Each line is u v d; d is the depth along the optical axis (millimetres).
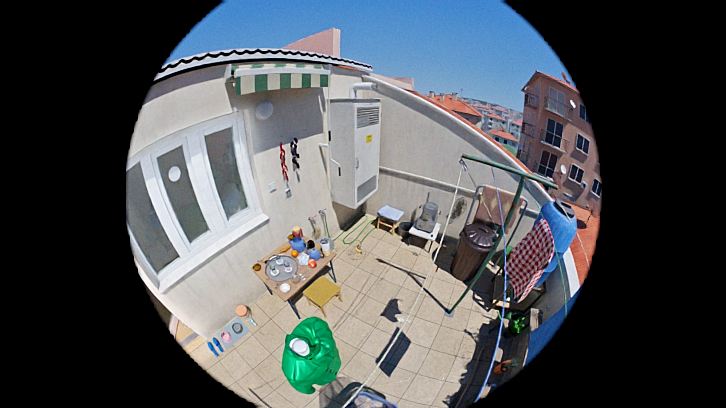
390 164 2874
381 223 3300
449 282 2121
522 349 852
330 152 2148
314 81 1514
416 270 2360
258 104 1316
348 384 1020
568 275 782
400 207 3098
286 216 2033
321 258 1855
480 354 1094
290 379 567
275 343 1332
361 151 2291
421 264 2450
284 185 1901
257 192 1719
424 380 1005
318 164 2281
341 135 2155
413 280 2212
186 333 923
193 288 1023
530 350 294
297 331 863
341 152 2261
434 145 2379
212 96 930
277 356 1194
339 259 2552
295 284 1532
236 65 983
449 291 1993
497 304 1519
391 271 2365
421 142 2463
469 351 1193
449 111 3981
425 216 2534
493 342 1189
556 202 1034
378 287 2138
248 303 1676
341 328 1621
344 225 3225
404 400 818
